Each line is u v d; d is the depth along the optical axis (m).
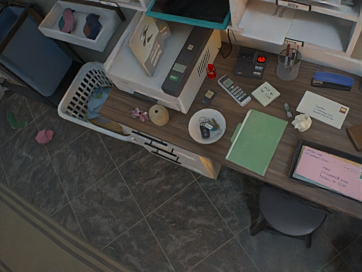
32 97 2.268
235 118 1.098
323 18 0.684
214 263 1.622
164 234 1.746
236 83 1.154
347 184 0.901
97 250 1.803
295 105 1.062
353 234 1.504
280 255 1.558
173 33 1.135
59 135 2.209
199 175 1.831
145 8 0.834
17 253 1.920
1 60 1.623
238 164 1.025
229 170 1.797
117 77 1.131
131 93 1.233
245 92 1.130
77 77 2.011
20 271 1.865
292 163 0.975
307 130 1.017
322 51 1.035
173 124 1.152
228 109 1.119
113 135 1.765
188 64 1.018
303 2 0.573
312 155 0.961
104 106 1.266
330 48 0.650
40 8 1.785
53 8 1.531
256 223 1.648
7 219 2.040
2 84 2.420
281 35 0.689
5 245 1.966
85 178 2.017
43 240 1.912
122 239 1.795
